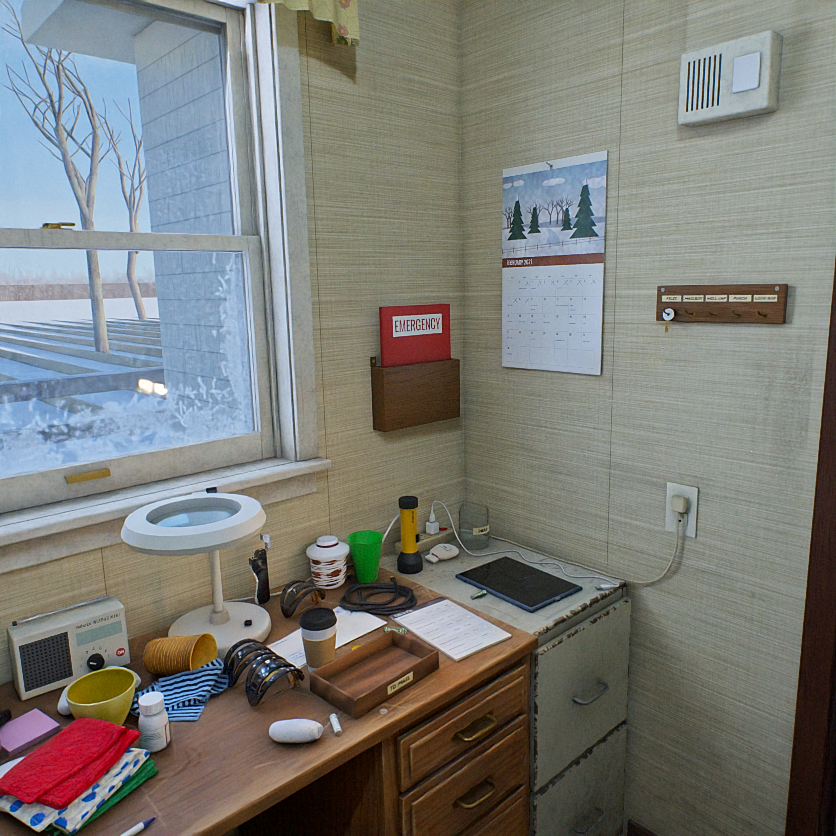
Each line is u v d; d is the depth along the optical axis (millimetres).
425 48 1700
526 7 1611
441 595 1513
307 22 1472
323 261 1573
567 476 1716
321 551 1532
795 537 1333
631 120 1459
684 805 1601
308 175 1519
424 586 1606
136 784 941
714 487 1439
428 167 1754
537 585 1575
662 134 1414
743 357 1357
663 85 1398
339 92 1547
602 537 1665
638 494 1575
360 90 1585
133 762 953
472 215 1826
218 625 1339
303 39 1470
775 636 1389
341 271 1610
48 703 1147
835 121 1186
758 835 1476
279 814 1412
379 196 1659
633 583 1618
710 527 1458
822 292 1238
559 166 1601
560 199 1611
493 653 1270
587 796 1568
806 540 1318
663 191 1430
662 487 1527
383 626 1381
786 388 1306
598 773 1590
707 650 1503
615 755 1637
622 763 1667
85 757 939
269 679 1108
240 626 1339
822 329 1246
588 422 1648
